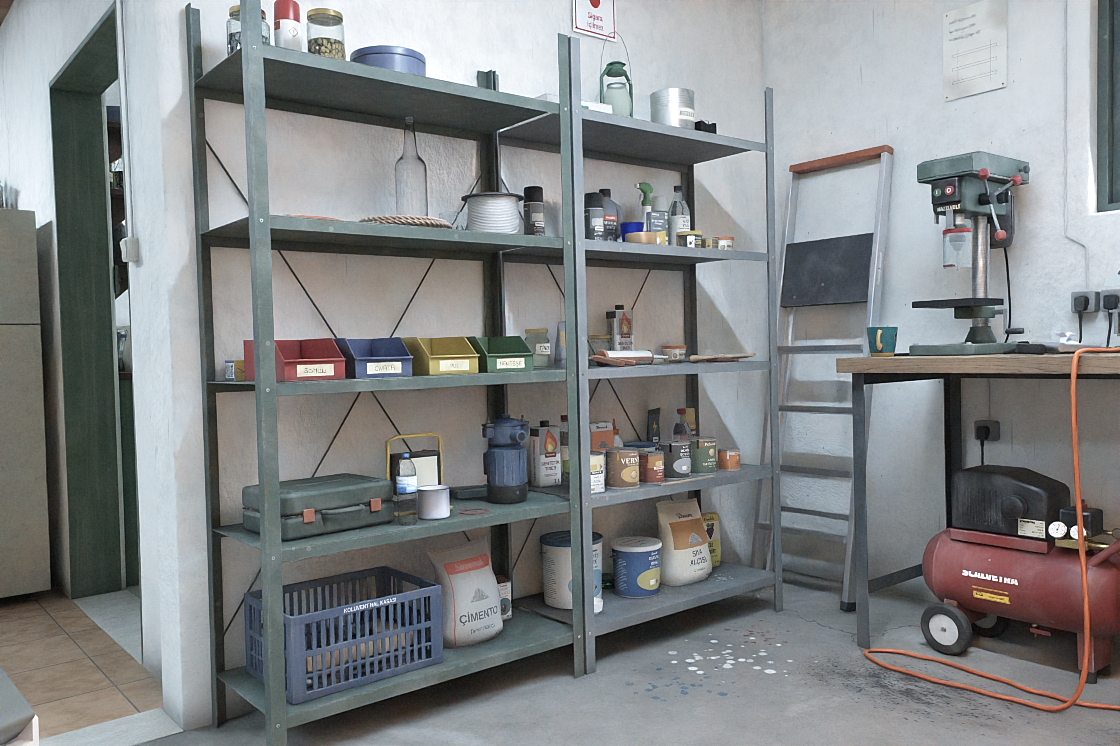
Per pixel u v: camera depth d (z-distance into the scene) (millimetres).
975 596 2598
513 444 2507
